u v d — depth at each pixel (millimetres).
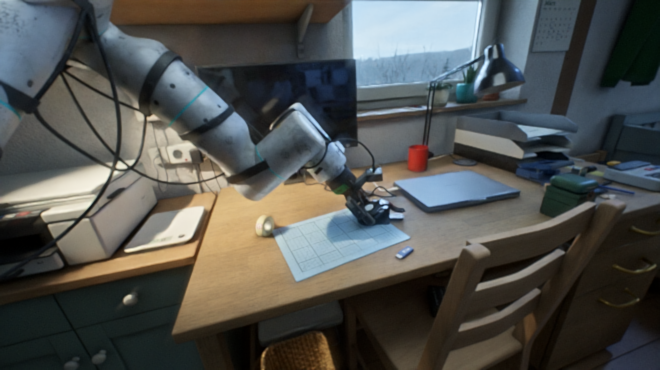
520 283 455
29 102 266
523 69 1297
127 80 387
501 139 992
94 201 343
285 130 494
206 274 543
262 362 816
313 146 501
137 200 815
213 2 666
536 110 1407
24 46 261
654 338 1062
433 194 788
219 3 676
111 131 904
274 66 823
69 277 594
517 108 1366
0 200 585
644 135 1463
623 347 1037
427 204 729
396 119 1193
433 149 1308
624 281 839
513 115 1182
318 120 922
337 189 641
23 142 848
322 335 892
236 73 801
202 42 889
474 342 511
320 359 944
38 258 574
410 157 1051
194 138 452
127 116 902
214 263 576
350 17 1103
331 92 901
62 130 865
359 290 494
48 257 587
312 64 853
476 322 502
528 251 395
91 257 627
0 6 246
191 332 421
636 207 681
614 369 964
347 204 620
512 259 393
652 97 1635
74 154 898
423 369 502
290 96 868
